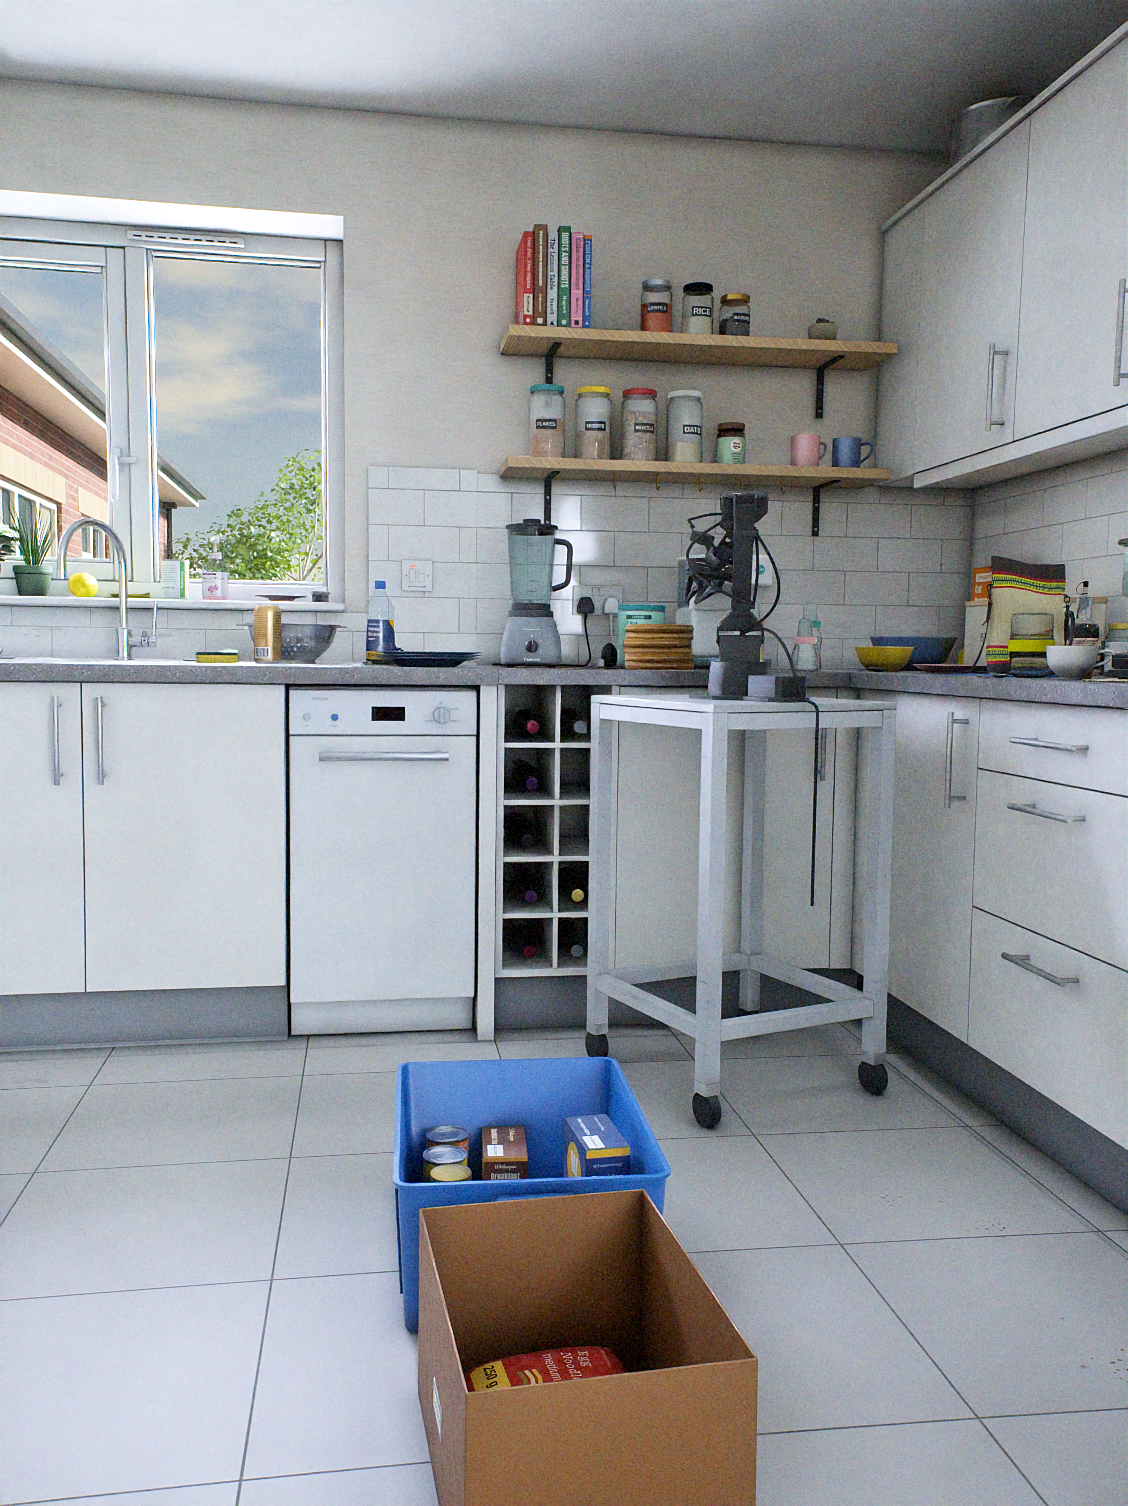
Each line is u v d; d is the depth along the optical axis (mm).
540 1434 1221
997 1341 1749
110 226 3510
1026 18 2884
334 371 3630
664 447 3587
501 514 3522
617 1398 1236
